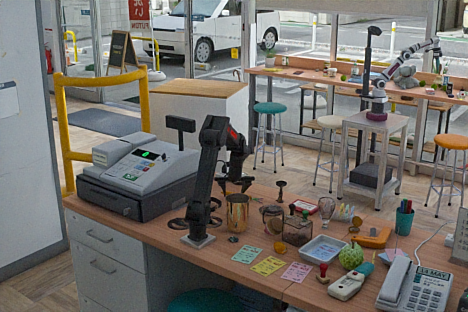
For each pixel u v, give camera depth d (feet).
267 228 6.024
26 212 10.337
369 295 4.970
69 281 10.238
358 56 38.143
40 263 10.861
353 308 4.776
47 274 10.461
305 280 5.239
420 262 5.530
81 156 13.703
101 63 23.902
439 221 12.731
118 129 20.206
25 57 9.598
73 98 25.374
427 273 4.956
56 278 10.329
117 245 6.598
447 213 13.154
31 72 9.776
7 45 9.236
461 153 17.602
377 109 13.188
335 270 5.411
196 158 7.112
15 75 9.508
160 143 7.434
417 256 5.651
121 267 6.687
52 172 10.675
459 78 13.823
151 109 15.506
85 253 7.153
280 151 17.807
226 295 6.832
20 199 10.160
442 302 4.621
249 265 5.519
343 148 13.492
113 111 22.928
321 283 5.183
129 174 6.700
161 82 28.897
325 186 14.906
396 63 12.899
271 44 40.191
